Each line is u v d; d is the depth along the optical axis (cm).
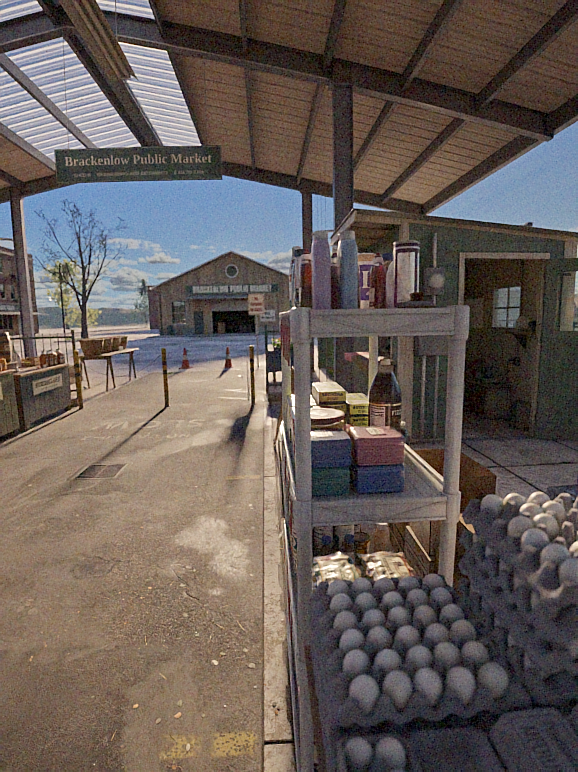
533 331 521.1
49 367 647.9
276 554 264.8
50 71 672.6
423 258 462.4
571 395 475.6
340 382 651.2
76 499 351.5
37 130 837.8
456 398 100.6
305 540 104.2
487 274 652.1
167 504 340.3
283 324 131.9
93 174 586.5
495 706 59.6
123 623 203.8
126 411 699.4
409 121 706.0
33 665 176.7
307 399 99.1
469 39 485.4
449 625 73.1
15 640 191.2
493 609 77.6
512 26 452.6
